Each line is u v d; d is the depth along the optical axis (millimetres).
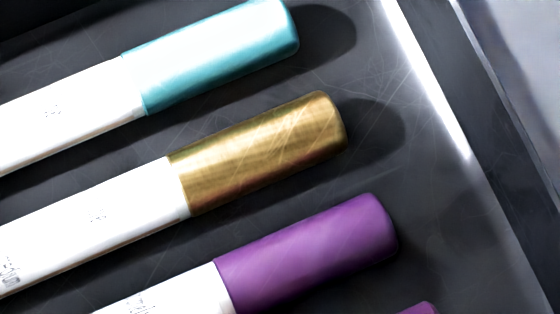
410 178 340
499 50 352
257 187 327
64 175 338
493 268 334
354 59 348
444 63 335
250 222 336
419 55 346
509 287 333
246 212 337
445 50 332
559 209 306
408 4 342
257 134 323
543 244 320
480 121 328
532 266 331
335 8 351
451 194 339
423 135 343
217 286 314
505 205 333
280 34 331
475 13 355
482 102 323
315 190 339
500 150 323
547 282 326
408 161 341
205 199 322
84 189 338
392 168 341
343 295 332
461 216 338
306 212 337
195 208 323
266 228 336
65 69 346
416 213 338
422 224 337
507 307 332
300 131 324
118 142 341
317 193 339
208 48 329
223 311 314
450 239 336
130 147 341
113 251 334
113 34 348
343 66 347
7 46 345
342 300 332
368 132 343
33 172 339
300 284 317
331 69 347
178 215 323
